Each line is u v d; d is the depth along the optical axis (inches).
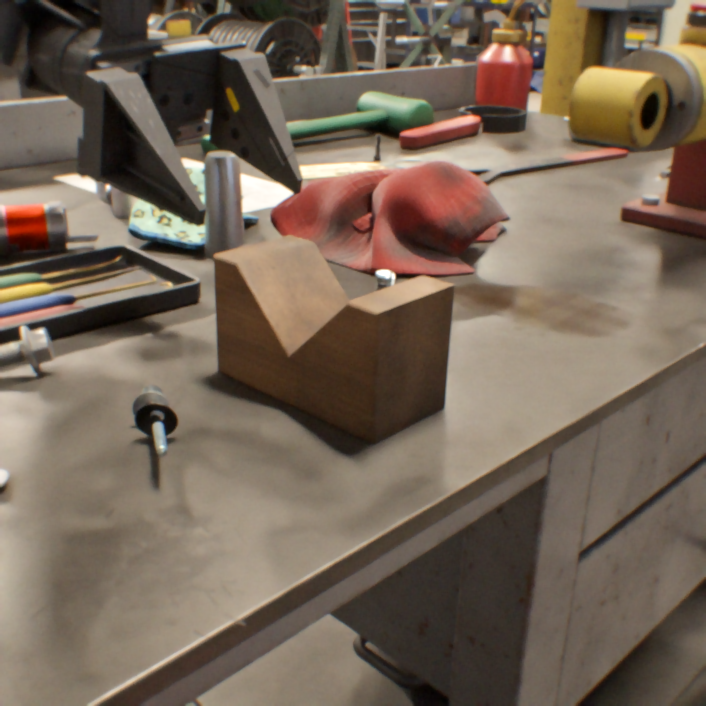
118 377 19.56
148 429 17.10
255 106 23.33
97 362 20.25
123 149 21.80
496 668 24.86
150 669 11.55
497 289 25.56
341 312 16.60
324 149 44.37
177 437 17.17
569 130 48.39
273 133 23.26
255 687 45.77
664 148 26.34
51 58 23.64
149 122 20.72
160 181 21.52
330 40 152.03
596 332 22.71
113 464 16.19
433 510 15.29
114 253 26.42
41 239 26.90
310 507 15.08
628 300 25.07
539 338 22.30
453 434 17.58
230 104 23.91
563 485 22.49
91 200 33.77
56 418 17.74
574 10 61.56
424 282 17.58
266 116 23.20
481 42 390.79
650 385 20.50
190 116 24.80
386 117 47.74
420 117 46.95
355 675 46.73
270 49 152.04
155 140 20.68
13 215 26.57
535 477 21.22
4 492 15.25
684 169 32.41
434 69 55.93
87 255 25.85
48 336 19.81
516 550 23.10
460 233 27.16
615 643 30.26
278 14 201.58
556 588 24.17
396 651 31.94
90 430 17.33
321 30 318.94
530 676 24.74
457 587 28.69
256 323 18.46
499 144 46.96
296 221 29.34
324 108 50.28
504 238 30.52
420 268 26.71
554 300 24.90
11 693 11.10
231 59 23.32
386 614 31.77
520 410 18.62
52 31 23.62
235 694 45.29
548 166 41.20
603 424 24.06
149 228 28.12
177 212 21.25
